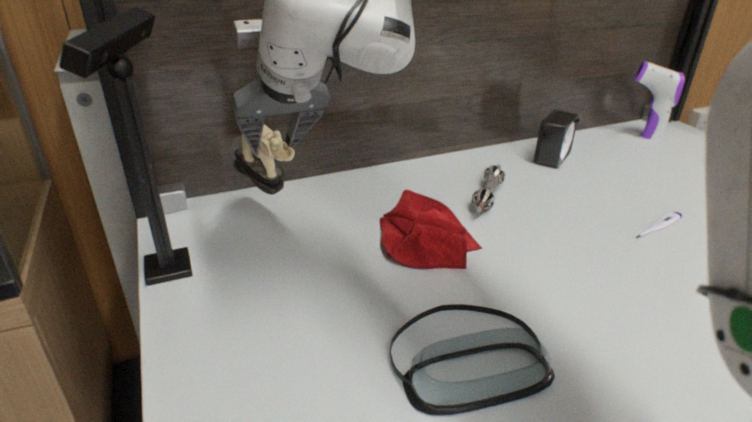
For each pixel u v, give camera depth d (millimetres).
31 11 1037
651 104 1090
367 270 729
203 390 553
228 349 602
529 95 1060
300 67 548
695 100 1909
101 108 892
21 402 943
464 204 883
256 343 611
